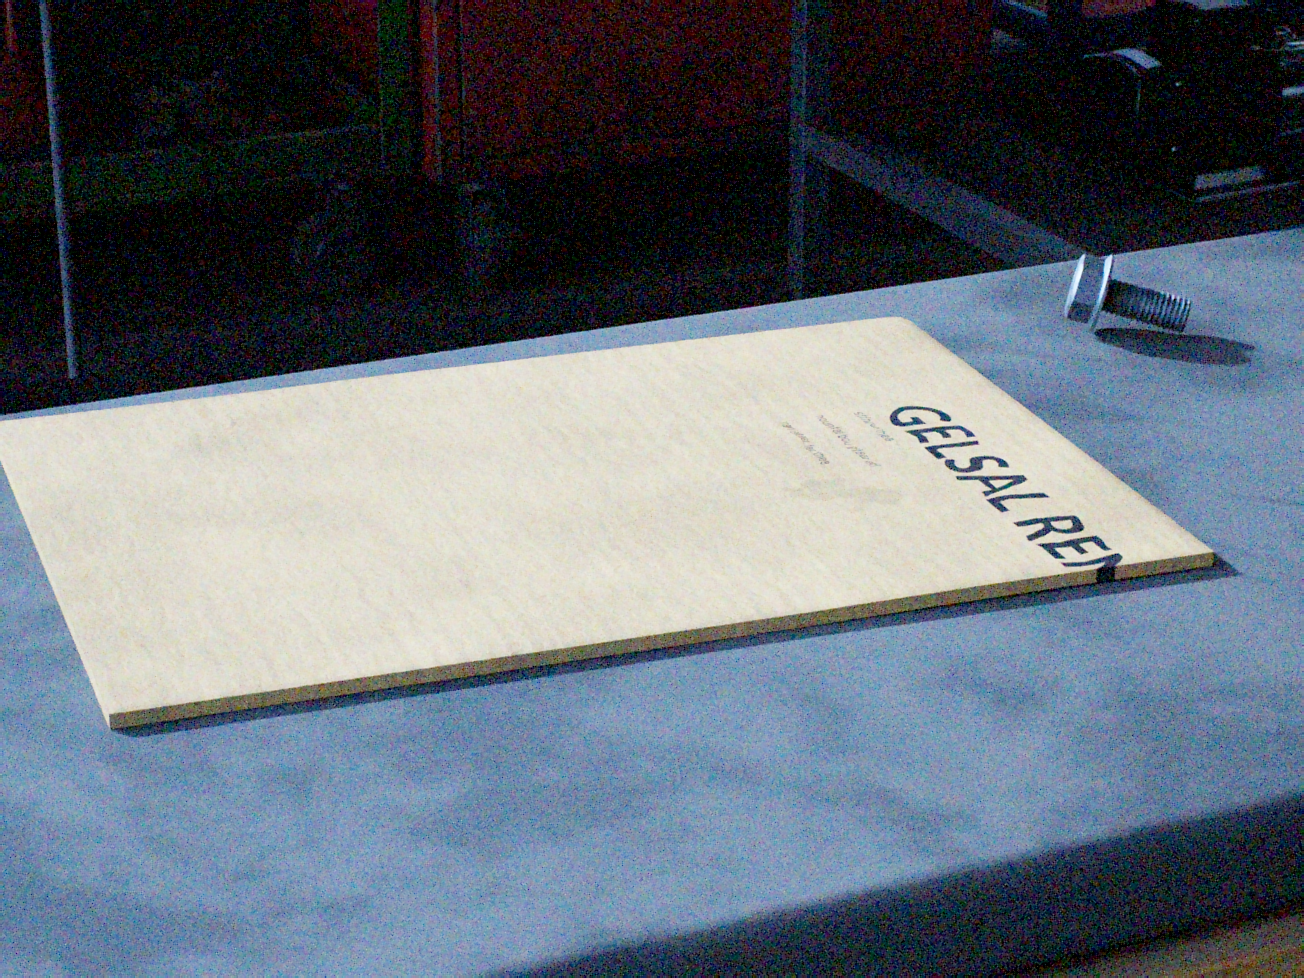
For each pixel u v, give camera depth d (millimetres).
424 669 761
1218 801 703
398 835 689
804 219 3322
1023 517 849
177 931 651
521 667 770
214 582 811
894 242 3605
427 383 951
